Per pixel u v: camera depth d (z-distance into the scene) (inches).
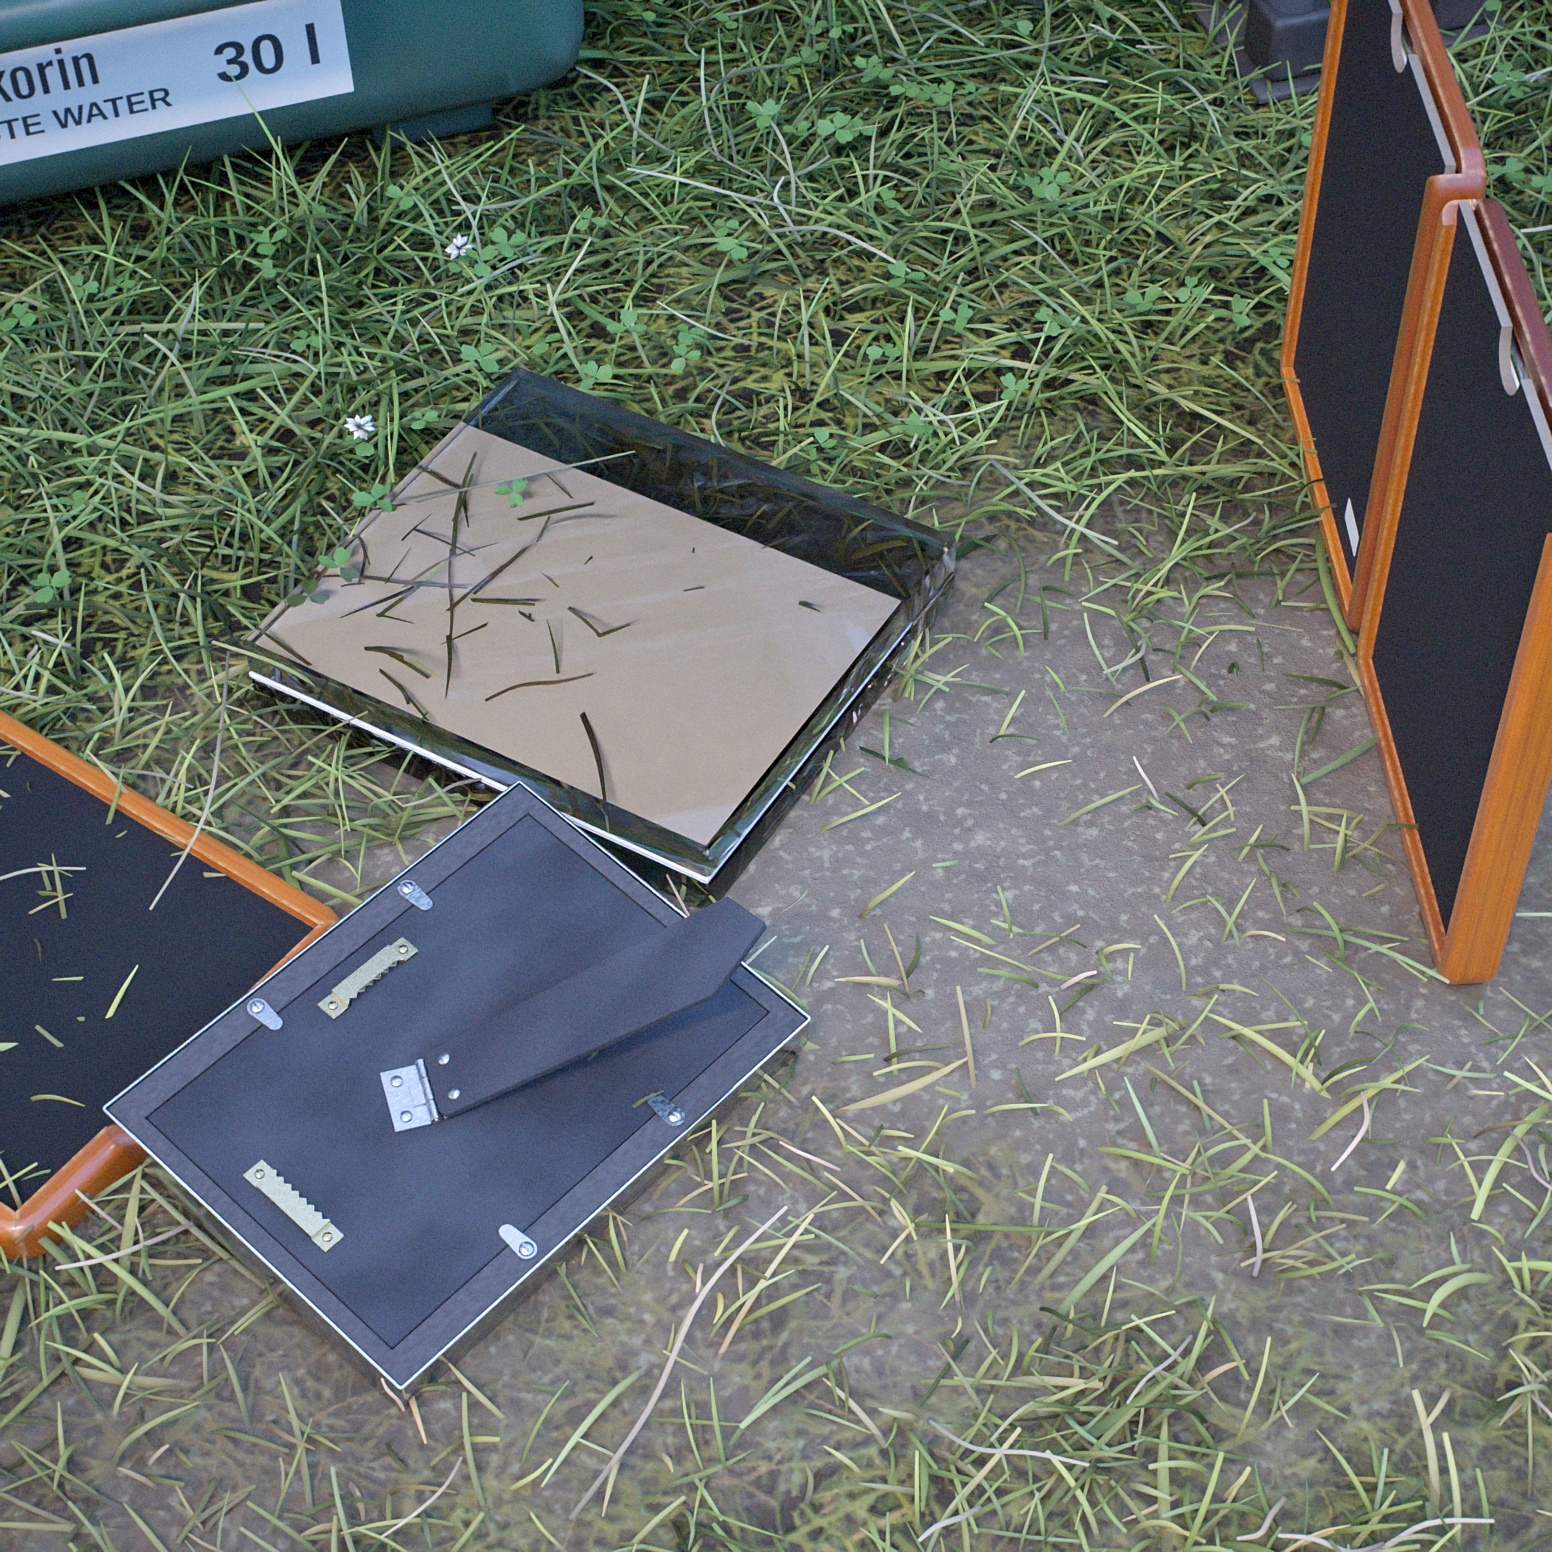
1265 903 35.28
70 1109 33.08
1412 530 35.00
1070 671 37.95
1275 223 43.34
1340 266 38.07
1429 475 34.04
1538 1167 32.65
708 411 41.60
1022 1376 30.95
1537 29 47.38
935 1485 30.22
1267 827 36.09
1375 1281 31.70
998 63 46.96
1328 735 37.10
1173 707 37.48
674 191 44.89
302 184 45.39
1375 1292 31.61
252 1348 31.43
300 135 43.86
